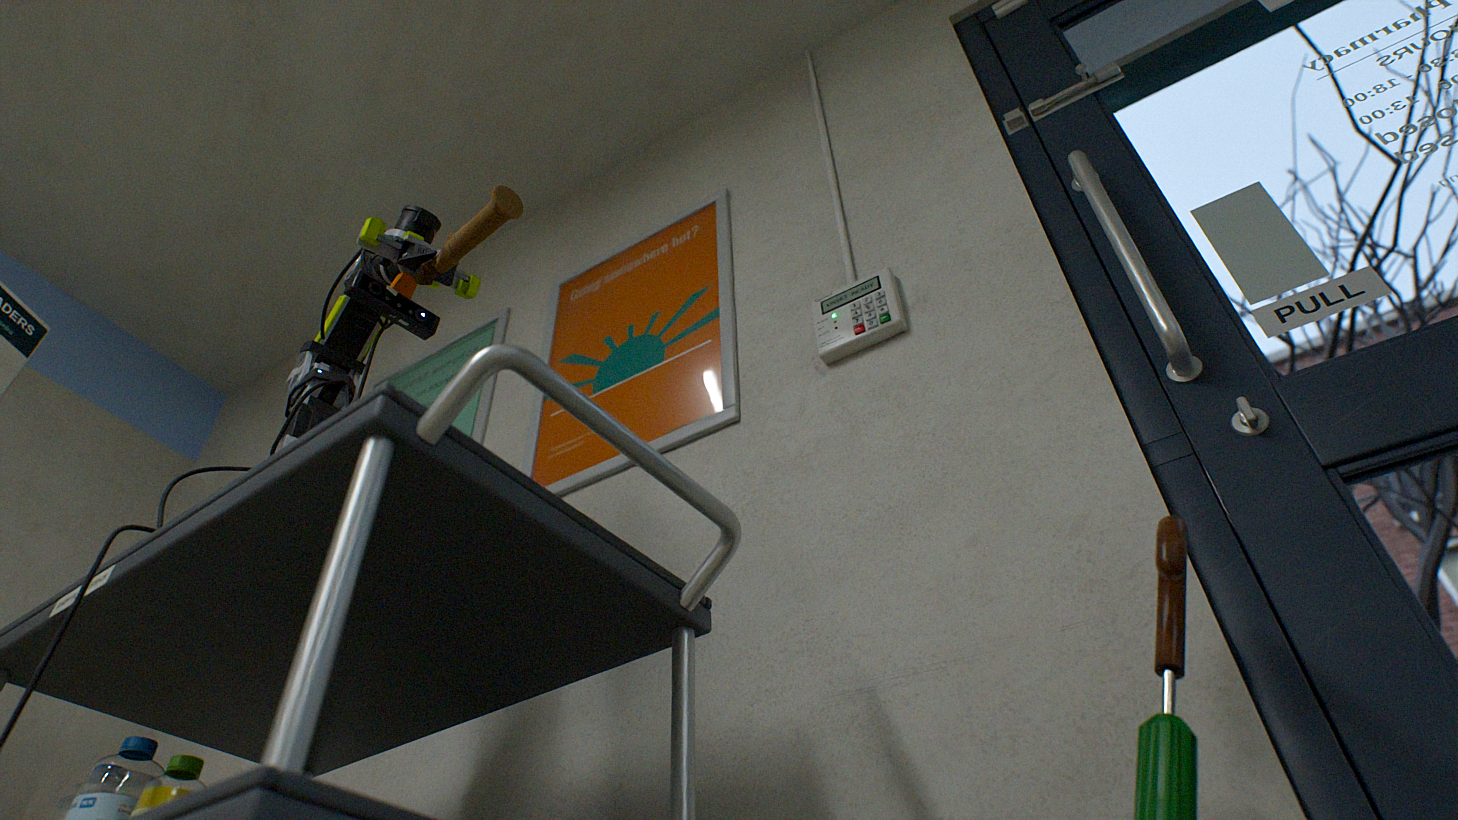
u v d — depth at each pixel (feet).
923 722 3.244
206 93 6.874
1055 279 4.119
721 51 6.681
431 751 4.565
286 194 7.552
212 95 6.886
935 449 3.933
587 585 3.013
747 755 3.560
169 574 2.940
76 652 3.329
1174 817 2.275
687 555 4.384
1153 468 3.396
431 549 2.845
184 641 3.276
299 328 8.675
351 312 4.236
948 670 3.307
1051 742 2.964
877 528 3.858
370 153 7.275
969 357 4.132
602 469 5.079
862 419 4.273
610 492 4.989
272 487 2.602
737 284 5.481
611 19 6.493
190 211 7.666
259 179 7.441
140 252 7.981
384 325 4.023
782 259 5.376
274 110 6.985
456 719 3.801
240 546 2.824
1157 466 3.392
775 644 3.797
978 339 4.165
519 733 4.304
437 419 2.487
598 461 5.191
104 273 8.151
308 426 3.725
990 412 3.886
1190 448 3.361
